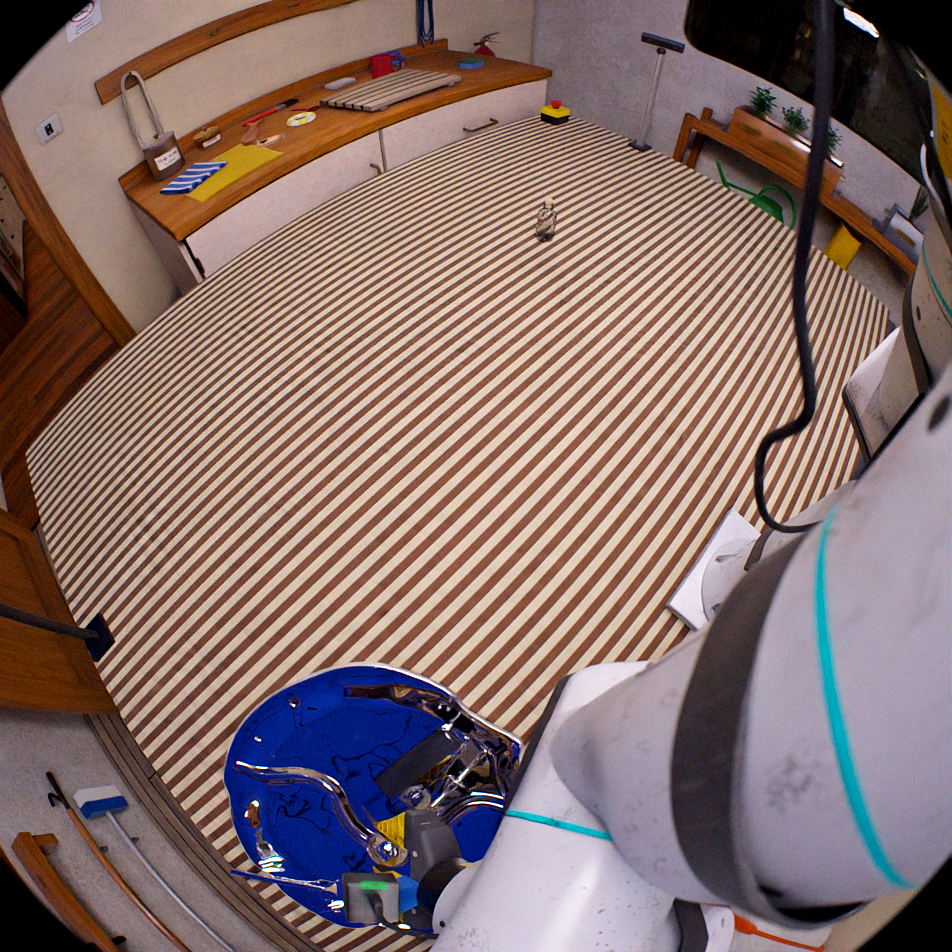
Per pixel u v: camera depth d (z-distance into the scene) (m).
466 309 0.781
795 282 0.088
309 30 0.966
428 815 0.322
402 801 0.459
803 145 1.107
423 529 0.614
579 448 0.666
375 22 1.098
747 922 0.552
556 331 0.760
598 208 0.938
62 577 0.561
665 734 0.093
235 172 0.886
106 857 0.584
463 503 0.630
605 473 0.649
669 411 0.695
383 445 0.667
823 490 0.637
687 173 1.067
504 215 0.912
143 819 0.907
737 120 1.236
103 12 0.351
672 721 0.093
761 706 0.064
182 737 0.476
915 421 0.053
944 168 0.066
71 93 0.523
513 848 0.153
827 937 0.433
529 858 0.144
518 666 0.539
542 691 0.525
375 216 0.916
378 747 0.489
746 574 0.106
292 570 0.587
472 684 0.529
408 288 0.806
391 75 1.129
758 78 1.126
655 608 0.567
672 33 1.199
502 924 0.119
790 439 0.678
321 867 0.410
